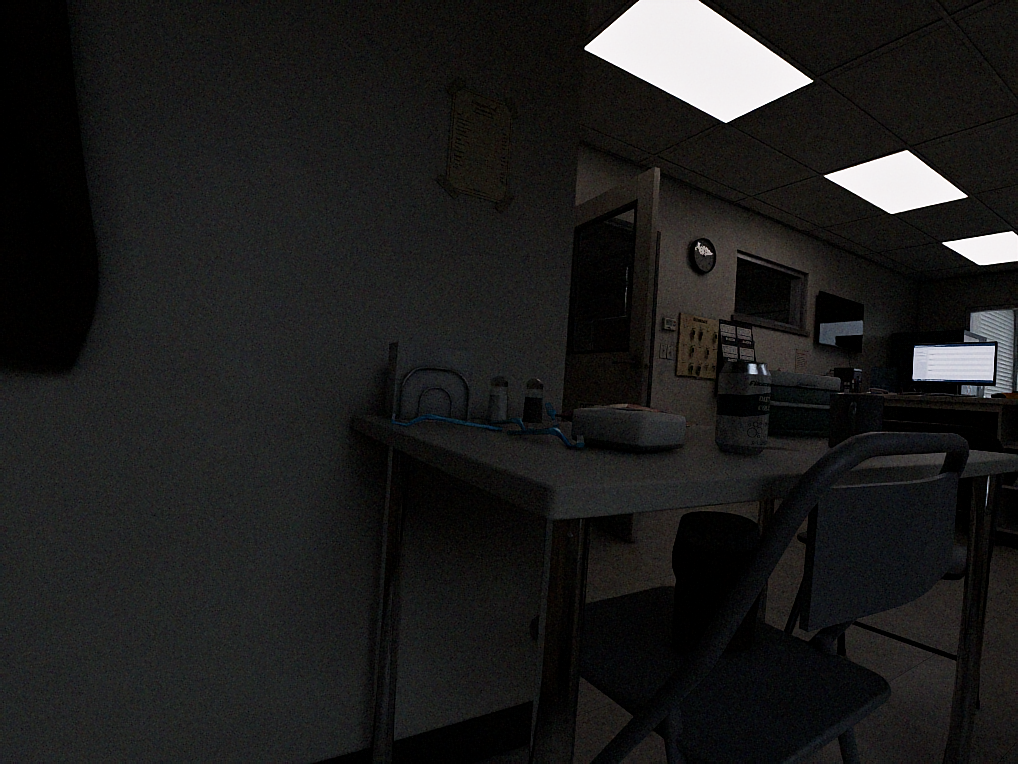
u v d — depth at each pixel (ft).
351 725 2.955
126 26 2.317
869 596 1.430
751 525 2.309
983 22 6.945
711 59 8.426
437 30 3.130
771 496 1.539
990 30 7.077
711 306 14.249
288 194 2.720
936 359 12.119
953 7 6.757
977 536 3.154
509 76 3.403
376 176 2.962
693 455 1.944
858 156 11.276
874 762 3.533
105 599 2.338
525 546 3.557
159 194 2.417
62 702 2.250
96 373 2.308
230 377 2.601
